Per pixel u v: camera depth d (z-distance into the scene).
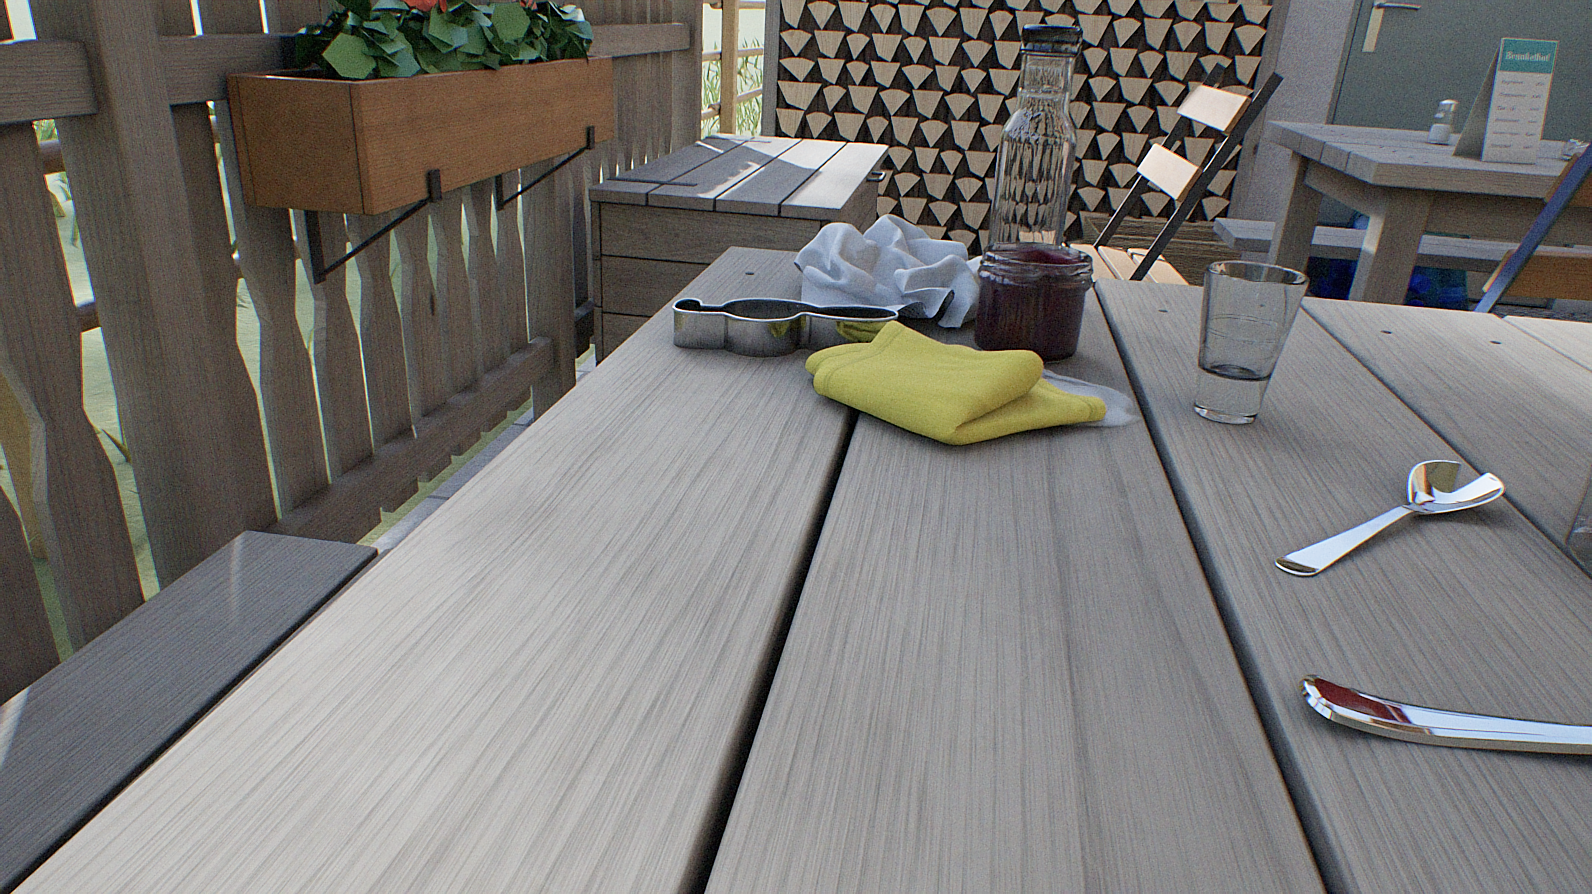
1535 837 0.257
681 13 3.041
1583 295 1.360
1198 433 0.504
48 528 1.081
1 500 1.013
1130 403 0.541
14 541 1.033
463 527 0.380
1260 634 0.338
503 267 2.089
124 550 1.178
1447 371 0.621
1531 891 0.241
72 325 1.072
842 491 0.424
